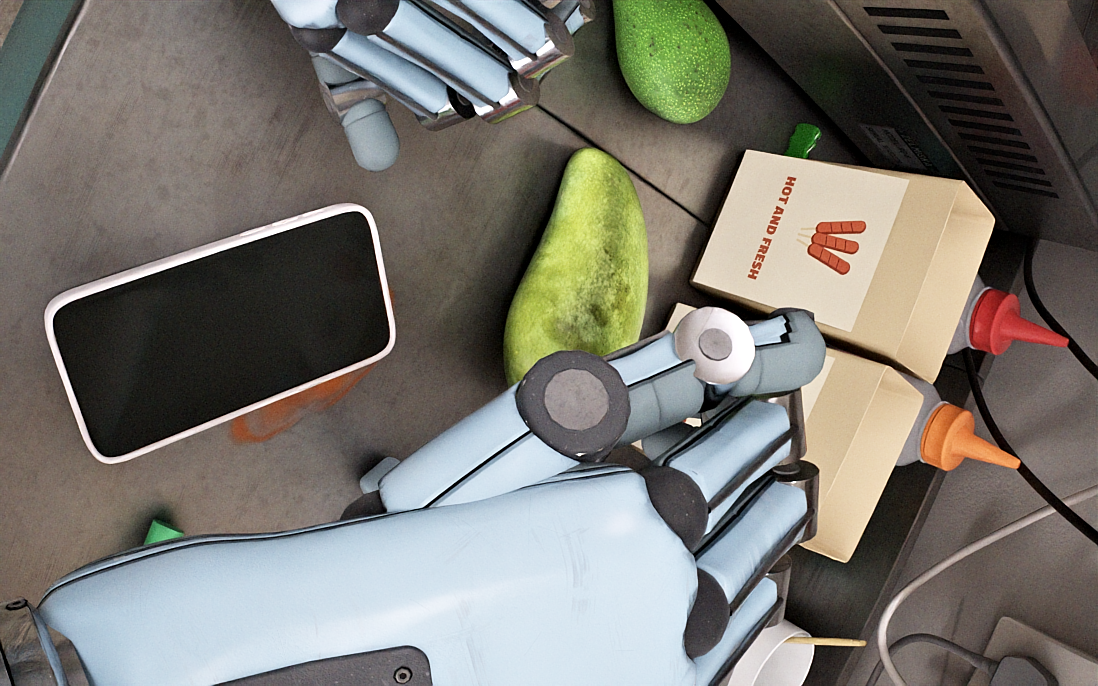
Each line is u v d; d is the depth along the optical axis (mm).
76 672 132
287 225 377
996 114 451
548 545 158
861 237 471
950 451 515
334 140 392
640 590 162
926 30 405
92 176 331
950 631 591
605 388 182
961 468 627
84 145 326
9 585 347
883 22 420
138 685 134
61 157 322
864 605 614
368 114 306
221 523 405
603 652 161
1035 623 551
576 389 181
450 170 433
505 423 174
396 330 438
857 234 473
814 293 482
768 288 504
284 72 369
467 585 152
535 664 156
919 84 465
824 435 445
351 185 403
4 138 520
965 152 520
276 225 377
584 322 438
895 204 461
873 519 633
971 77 428
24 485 343
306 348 399
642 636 164
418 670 148
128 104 333
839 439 438
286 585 146
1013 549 580
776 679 603
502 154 449
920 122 512
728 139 546
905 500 620
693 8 435
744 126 552
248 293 376
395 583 150
